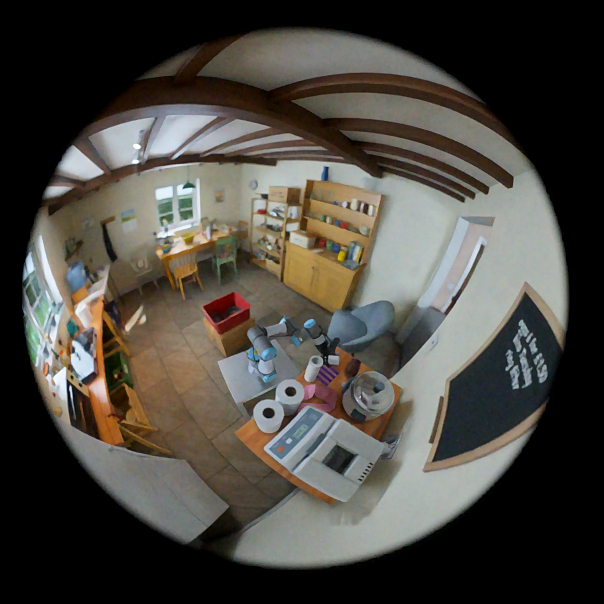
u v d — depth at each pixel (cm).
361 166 130.1
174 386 142.6
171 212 265.2
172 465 56.7
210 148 135.5
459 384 35.5
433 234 158.8
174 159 131.1
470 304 55.3
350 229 221.9
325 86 23.6
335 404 78.4
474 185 49.0
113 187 124.3
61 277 56.9
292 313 267.2
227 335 173.1
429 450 26.6
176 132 60.6
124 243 198.3
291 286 306.3
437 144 35.1
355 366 94.7
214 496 56.7
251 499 67.7
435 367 64.3
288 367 111.6
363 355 216.3
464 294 66.6
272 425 51.1
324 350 90.8
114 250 184.7
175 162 135.1
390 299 238.8
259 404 57.2
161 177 193.7
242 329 190.0
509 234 25.9
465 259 138.5
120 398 96.2
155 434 91.3
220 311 198.3
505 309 25.7
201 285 273.2
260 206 333.1
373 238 218.8
